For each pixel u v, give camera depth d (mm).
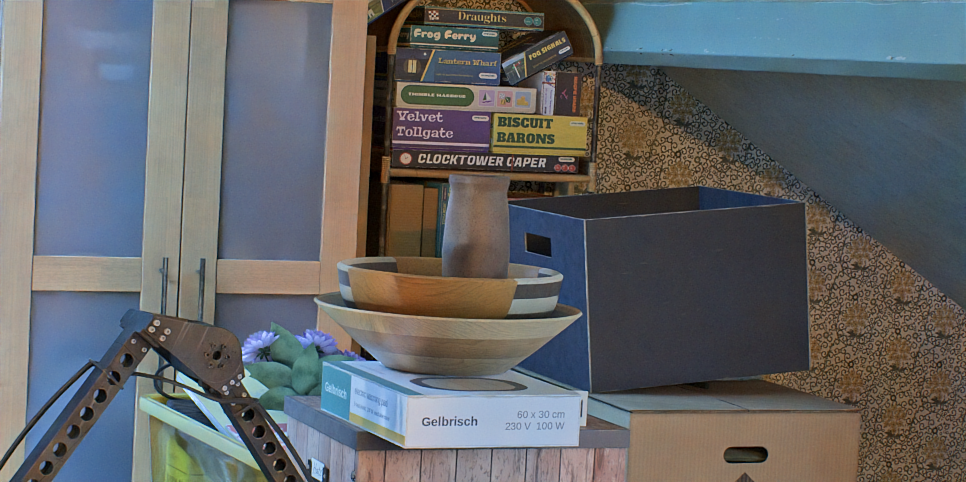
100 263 5210
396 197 5646
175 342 2977
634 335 4437
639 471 4251
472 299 3297
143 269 5245
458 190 3468
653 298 4444
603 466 3431
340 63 5370
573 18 5849
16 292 5148
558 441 3254
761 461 4356
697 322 4479
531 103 5750
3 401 5157
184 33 5234
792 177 6400
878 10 4765
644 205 4918
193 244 5281
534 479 3394
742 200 4777
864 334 6523
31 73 5120
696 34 5403
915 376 6593
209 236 5293
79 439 2953
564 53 5786
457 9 5684
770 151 6320
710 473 4300
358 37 5380
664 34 5548
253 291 5342
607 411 4324
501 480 3375
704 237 4469
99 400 2991
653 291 4443
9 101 5108
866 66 4716
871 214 6295
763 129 6164
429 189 5683
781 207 4518
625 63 5779
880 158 5779
